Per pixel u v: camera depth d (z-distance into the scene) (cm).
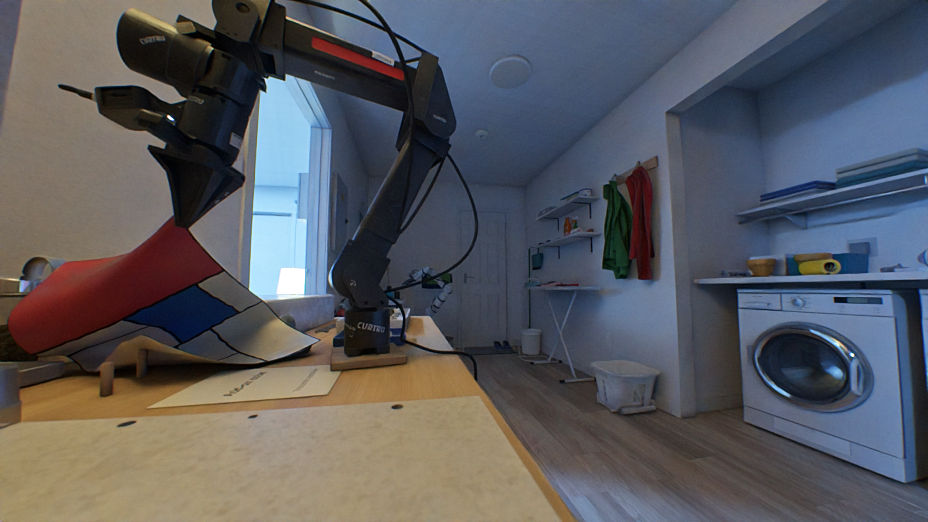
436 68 40.8
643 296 207.8
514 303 412.7
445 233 400.0
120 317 30.8
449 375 31.3
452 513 9.8
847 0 111.9
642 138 209.4
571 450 143.3
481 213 412.3
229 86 30.4
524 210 425.1
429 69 40.3
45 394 24.2
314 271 189.1
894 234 150.6
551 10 152.8
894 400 113.4
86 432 14.8
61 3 43.1
